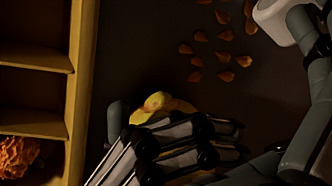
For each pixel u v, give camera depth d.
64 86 0.351
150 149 0.260
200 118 0.267
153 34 0.341
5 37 0.338
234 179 0.115
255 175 0.117
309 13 0.197
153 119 0.289
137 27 0.338
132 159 0.261
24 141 0.351
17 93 0.361
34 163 0.360
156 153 0.262
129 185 0.246
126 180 0.248
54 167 0.388
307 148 0.118
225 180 0.116
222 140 0.273
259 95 0.369
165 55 0.350
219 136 0.271
